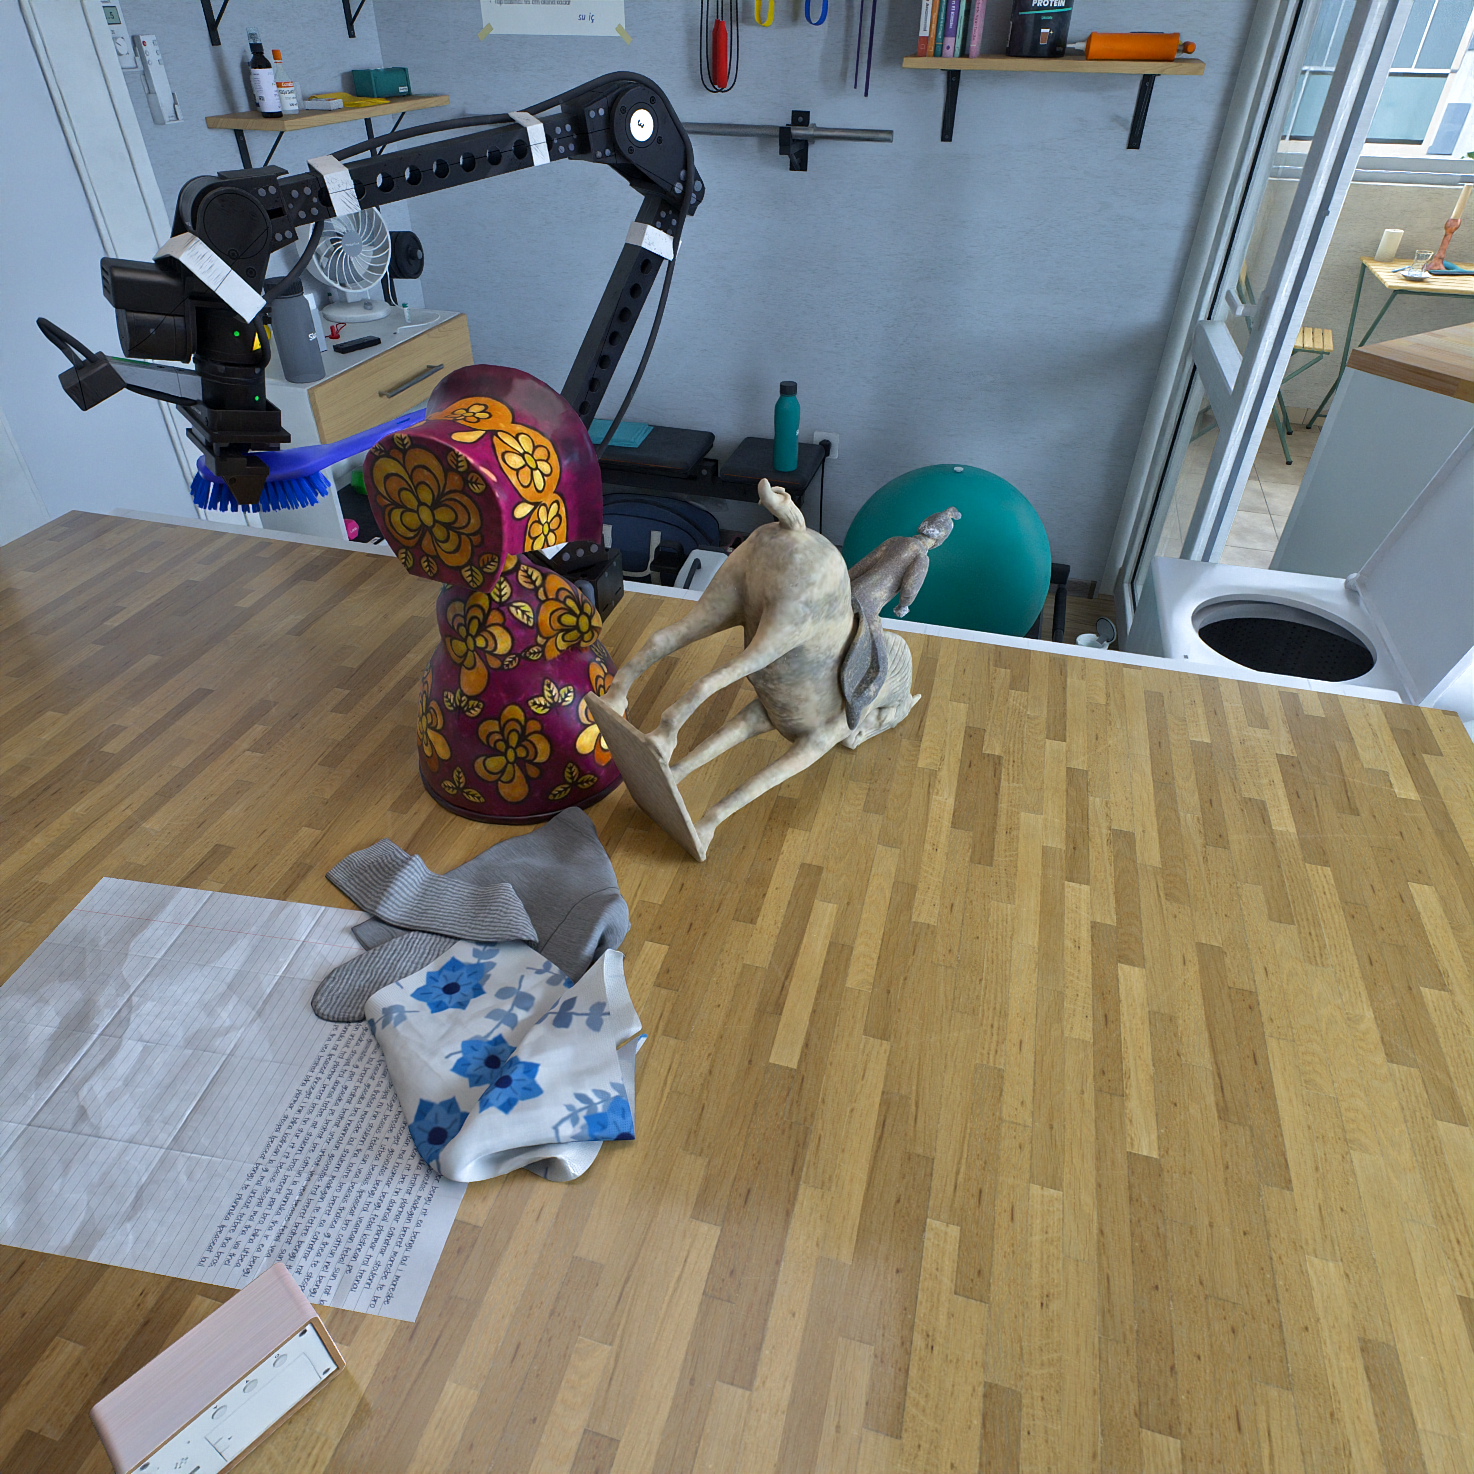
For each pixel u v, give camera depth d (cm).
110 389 82.1
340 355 240.5
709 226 281.3
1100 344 269.1
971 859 88.1
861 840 90.0
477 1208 62.6
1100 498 293.5
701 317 297.2
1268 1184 64.1
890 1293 58.6
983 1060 71.5
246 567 131.9
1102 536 300.0
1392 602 162.9
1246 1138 66.7
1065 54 234.6
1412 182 383.2
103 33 177.4
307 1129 66.9
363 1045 72.2
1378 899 84.4
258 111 238.2
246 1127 67.0
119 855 87.9
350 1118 67.5
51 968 77.7
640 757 80.0
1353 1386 54.8
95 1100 68.5
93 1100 68.5
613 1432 52.9
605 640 117.5
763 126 249.9
